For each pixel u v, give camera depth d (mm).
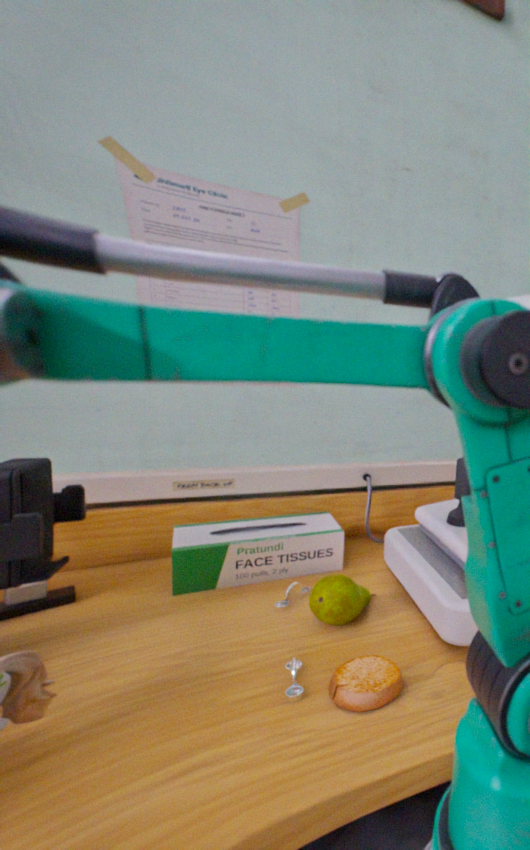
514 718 277
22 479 493
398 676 493
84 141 686
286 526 789
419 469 951
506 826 283
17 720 432
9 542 478
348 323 242
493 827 285
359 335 245
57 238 220
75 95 682
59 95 678
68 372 201
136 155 705
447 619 561
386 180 869
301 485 847
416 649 574
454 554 666
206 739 427
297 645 564
